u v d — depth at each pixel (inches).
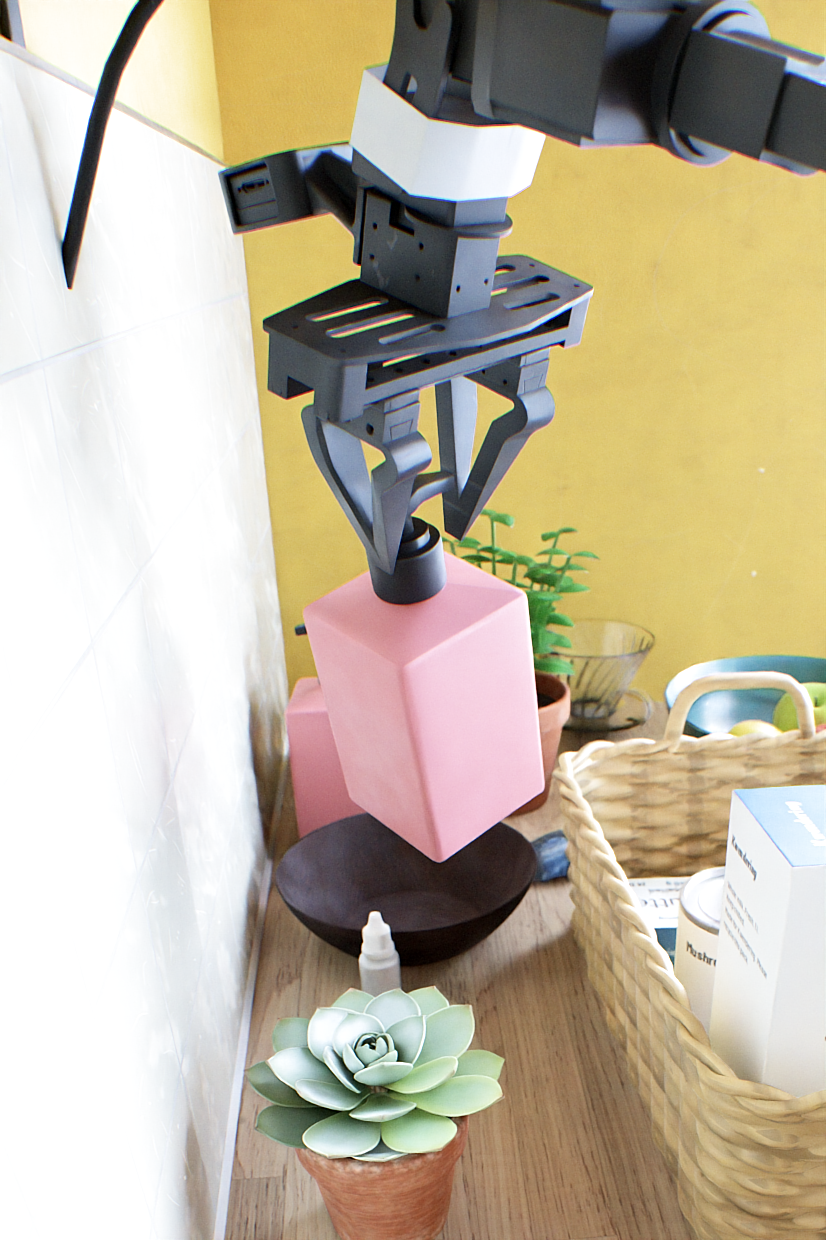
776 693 41.21
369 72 13.37
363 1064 20.99
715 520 41.72
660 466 40.26
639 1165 24.83
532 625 34.24
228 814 28.26
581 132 11.01
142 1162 17.67
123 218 17.86
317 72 31.03
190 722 23.65
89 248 15.72
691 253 35.61
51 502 14.06
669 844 31.50
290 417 37.79
